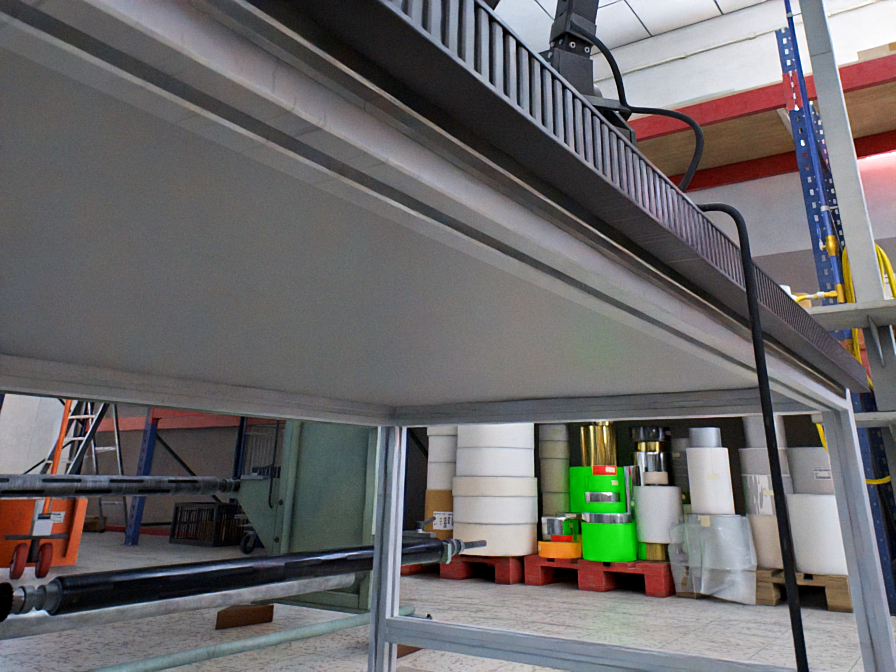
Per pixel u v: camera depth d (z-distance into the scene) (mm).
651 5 5871
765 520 3698
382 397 1718
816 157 2601
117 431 7155
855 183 2473
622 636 2715
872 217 4867
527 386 1486
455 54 305
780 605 3440
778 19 5702
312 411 1688
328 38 300
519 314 841
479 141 389
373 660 1731
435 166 348
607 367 1226
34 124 399
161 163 447
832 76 2636
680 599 3585
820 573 3375
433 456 4743
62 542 4323
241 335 986
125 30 226
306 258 636
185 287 739
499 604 3383
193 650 1850
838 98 2599
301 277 697
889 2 5278
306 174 332
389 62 302
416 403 1846
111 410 8672
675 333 697
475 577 4302
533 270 480
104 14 218
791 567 474
